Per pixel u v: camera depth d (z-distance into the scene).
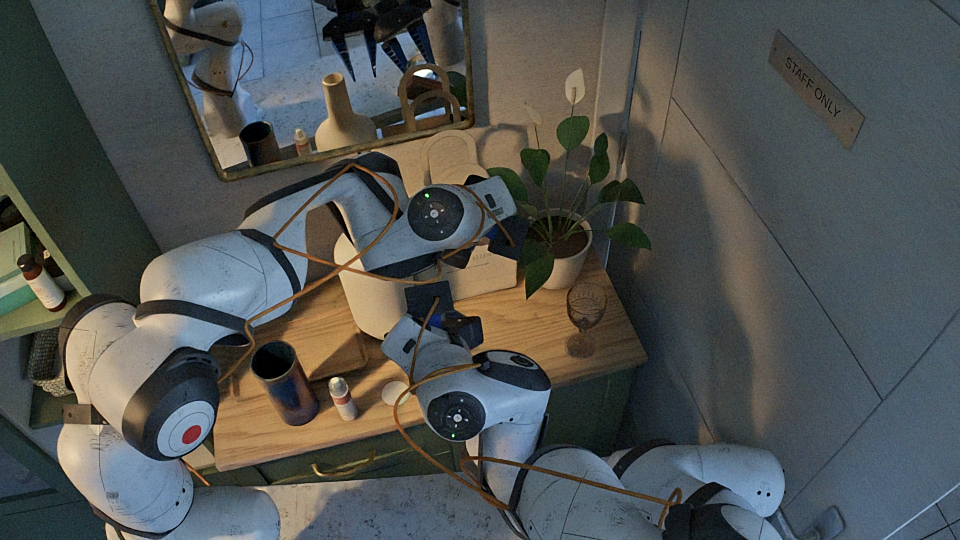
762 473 0.850
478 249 1.396
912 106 0.663
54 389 1.194
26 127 0.833
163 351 0.623
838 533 0.971
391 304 1.322
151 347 0.624
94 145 1.085
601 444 1.755
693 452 0.878
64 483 1.318
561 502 0.623
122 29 1.001
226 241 0.691
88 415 0.630
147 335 0.635
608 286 1.522
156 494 0.700
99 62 1.029
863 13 0.696
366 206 0.893
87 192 1.020
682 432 1.565
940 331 0.697
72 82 1.038
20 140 0.809
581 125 1.342
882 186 0.743
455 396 0.808
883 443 0.836
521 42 1.253
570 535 0.591
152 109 1.132
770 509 0.852
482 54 1.251
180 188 1.282
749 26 0.926
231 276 0.668
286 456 1.308
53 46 0.977
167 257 0.647
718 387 1.321
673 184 1.315
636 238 1.269
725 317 1.227
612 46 1.301
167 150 1.207
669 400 1.604
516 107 1.372
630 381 1.510
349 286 1.283
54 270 0.984
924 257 0.699
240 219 1.391
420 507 1.225
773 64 0.892
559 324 1.462
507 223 1.044
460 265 1.088
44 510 1.387
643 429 1.848
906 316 0.749
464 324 1.027
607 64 1.333
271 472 1.398
